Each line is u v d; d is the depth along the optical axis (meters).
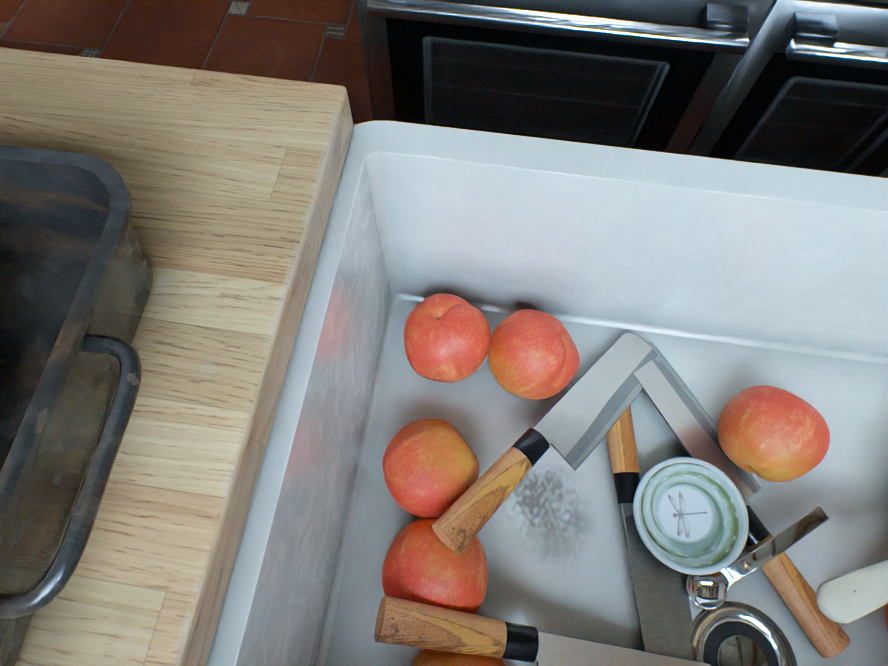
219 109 0.369
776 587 0.477
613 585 0.490
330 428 0.407
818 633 0.457
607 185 0.405
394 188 0.445
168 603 0.250
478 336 0.508
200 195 0.341
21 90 0.376
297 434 0.330
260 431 0.302
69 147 0.356
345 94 0.378
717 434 0.541
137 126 0.363
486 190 0.430
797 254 0.444
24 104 0.371
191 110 0.369
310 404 0.349
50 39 1.678
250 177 0.347
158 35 1.685
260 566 0.296
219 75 0.382
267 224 0.332
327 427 0.398
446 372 0.510
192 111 0.368
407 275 0.569
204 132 0.361
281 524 0.322
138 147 0.356
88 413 0.263
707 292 0.514
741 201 0.400
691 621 0.479
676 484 0.512
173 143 0.357
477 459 0.490
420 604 0.407
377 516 0.513
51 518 0.245
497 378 0.522
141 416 0.285
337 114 0.369
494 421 0.550
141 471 0.274
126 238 0.273
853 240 0.419
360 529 0.509
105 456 0.214
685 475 0.512
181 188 0.343
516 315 0.521
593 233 0.459
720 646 0.469
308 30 1.695
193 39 1.678
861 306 0.497
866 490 0.523
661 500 0.509
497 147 0.410
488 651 0.406
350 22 1.709
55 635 0.245
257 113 0.368
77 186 0.282
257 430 0.298
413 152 0.408
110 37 1.682
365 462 0.533
